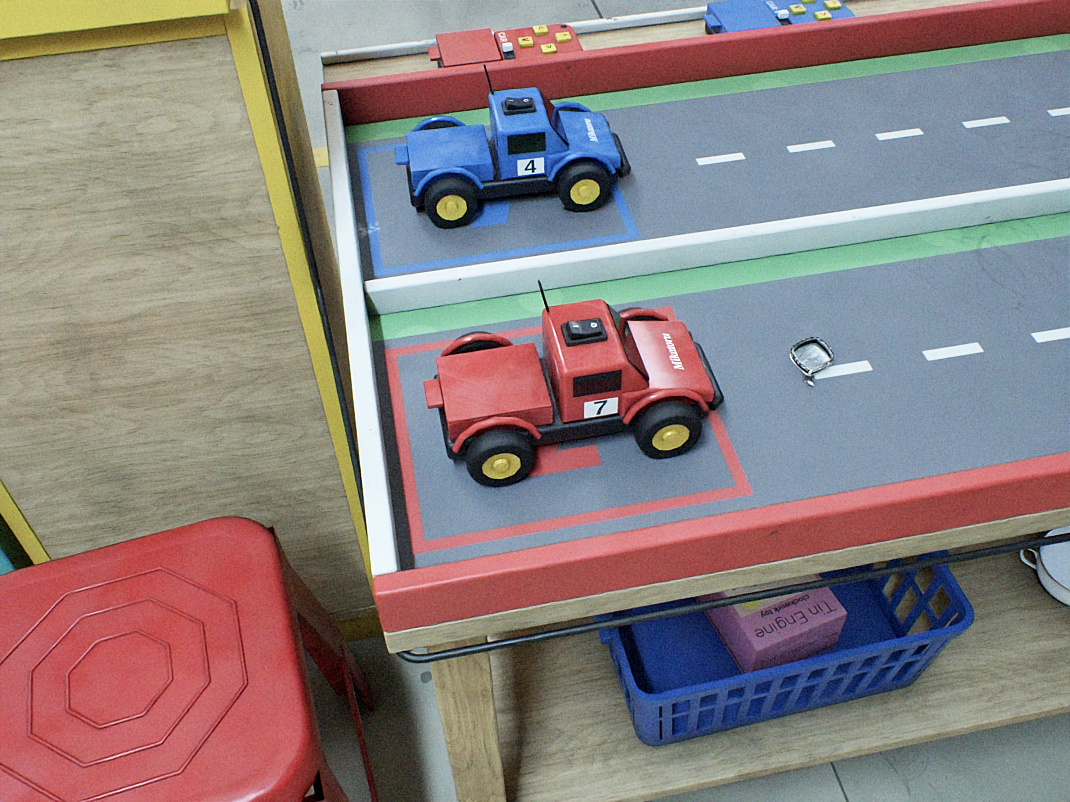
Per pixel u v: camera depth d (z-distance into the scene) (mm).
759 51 1100
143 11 706
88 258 861
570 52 1074
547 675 1119
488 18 2545
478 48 1109
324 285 1068
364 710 1289
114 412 988
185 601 891
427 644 674
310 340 969
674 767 1045
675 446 741
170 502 1093
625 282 886
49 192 811
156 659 853
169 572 911
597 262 869
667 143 1032
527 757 1057
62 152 789
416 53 1170
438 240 934
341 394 833
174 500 1092
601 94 1099
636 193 975
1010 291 865
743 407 782
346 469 1107
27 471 1021
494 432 708
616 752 1058
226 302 921
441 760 1242
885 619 1151
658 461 748
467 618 663
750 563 680
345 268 839
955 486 669
